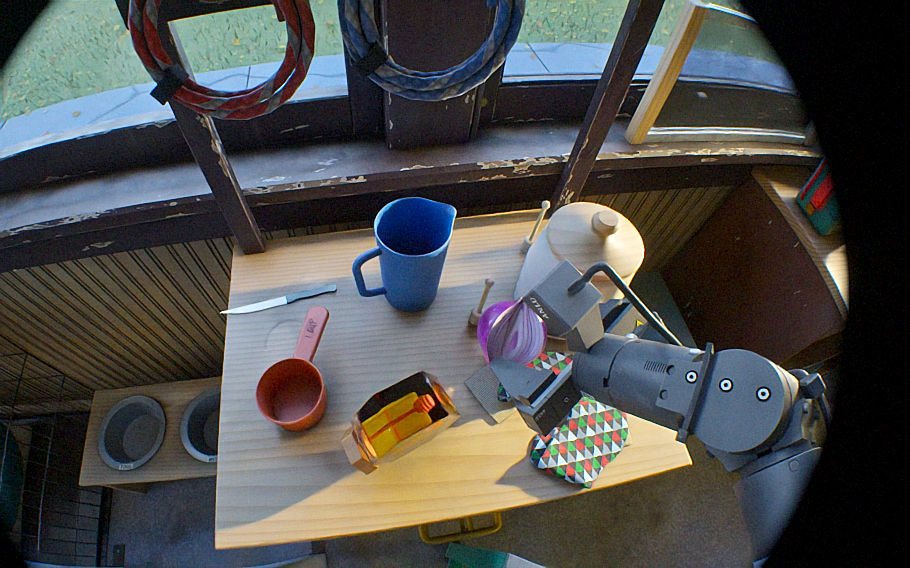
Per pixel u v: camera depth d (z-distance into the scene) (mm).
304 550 1121
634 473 475
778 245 748
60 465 1221
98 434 1002
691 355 240
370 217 755
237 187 553
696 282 1012
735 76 558
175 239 726
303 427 495
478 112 618
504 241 675
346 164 635
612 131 681
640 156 656
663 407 230
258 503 466
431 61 533
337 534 448
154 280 848
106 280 820
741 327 876
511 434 507
